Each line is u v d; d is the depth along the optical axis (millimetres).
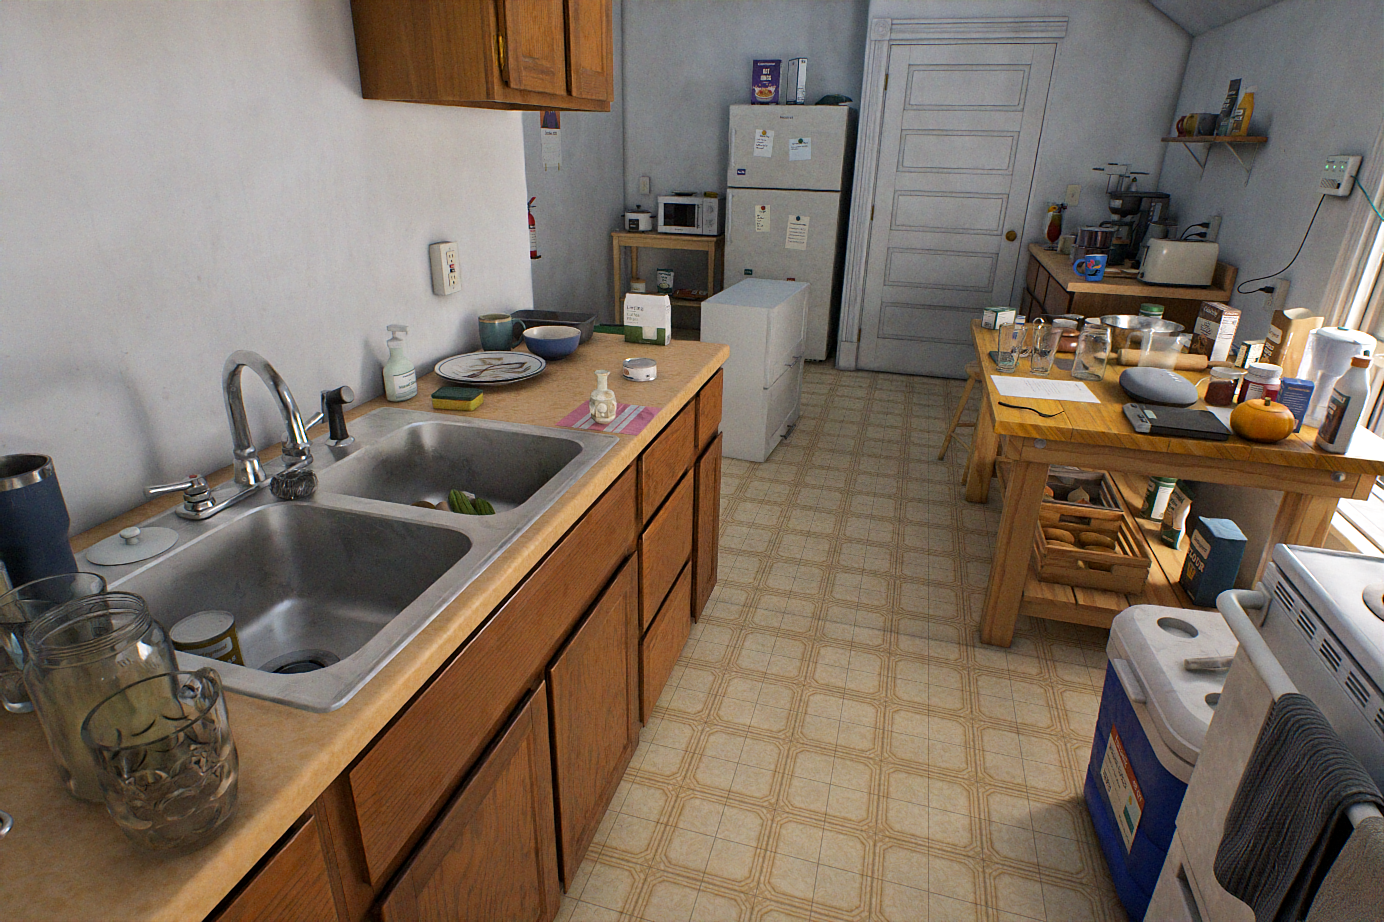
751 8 5382
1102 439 2019
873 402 4670
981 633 2438
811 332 5339
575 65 1757
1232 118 3173
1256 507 2771
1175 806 1393
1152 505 2788
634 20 5623
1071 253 4043
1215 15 3681
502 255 2182
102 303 1114
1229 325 2538
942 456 3818
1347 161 2403
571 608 1314
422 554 1193
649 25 5607
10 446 1021
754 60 5058
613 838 1730
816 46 5356
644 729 2051
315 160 1469
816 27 5314
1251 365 2181
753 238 5214
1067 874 1668
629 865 1667
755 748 1995
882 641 2434
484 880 1129
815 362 5488
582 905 1578
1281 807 870
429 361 1907
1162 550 2610
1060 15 4268
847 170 5248
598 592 1491
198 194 1241
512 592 1116
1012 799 1856
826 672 2286
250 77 1307
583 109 1899
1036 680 2271
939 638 2455
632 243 5767
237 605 1187
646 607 1763
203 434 1306
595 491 1338
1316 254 2583
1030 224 4689
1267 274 2920
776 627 2493
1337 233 2471
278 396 1064
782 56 5439
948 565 2881
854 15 5224
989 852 1716
